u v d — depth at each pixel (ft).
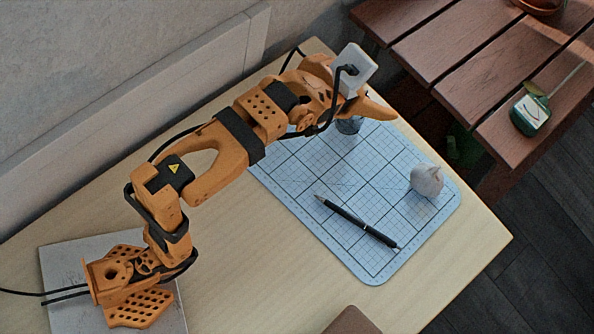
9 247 3.038
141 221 3.082
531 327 5.411
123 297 2.788
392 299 2.954
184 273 2.996
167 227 2.284
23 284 2.977
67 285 2.914
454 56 3.401
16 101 2.495
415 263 3.014
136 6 2.503
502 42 3.455
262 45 3.298
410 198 3.119
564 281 5.557
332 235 3.051
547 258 5.635
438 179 3.015
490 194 4.828
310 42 3.446
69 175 3.086
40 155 2.788
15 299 2.953
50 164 2.901
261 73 3.369
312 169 3.168
